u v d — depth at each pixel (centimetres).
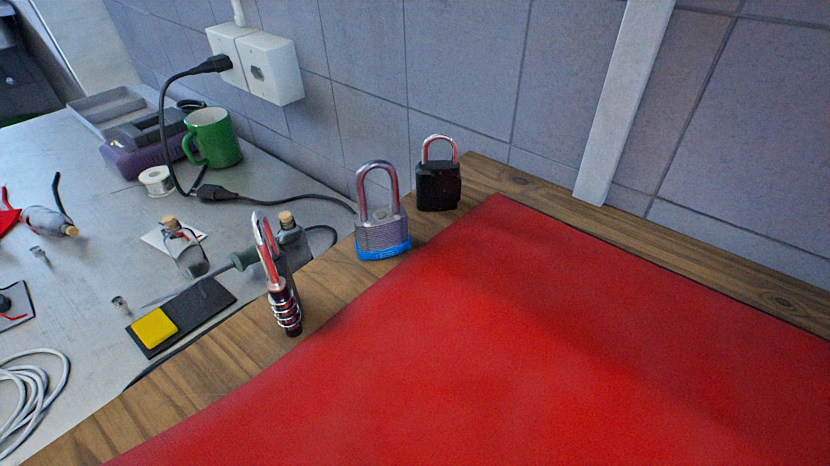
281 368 26.9
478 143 48.3
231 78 70.4
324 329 29.6
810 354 28.0
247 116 85.2
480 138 47.7
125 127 80.2
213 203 72.7
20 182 79.1
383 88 54.0
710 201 34.9
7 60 213.8
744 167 32.0
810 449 23.2
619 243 37.0
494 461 22.9
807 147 28.9
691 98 31.9
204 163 78.7
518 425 24.4
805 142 28.8
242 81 68.4
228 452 22.1
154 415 26.4
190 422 23.1
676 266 34.8
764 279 33.5
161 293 57.6
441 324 29.8
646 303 31.3
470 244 36.2
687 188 35.6
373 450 23.1
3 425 44.4
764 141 30.3
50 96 232.7
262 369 28.6
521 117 42.7
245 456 22.0
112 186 77.4
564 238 37.0
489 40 40.5
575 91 37.5
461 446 23.5
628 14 30.6
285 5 58.2
